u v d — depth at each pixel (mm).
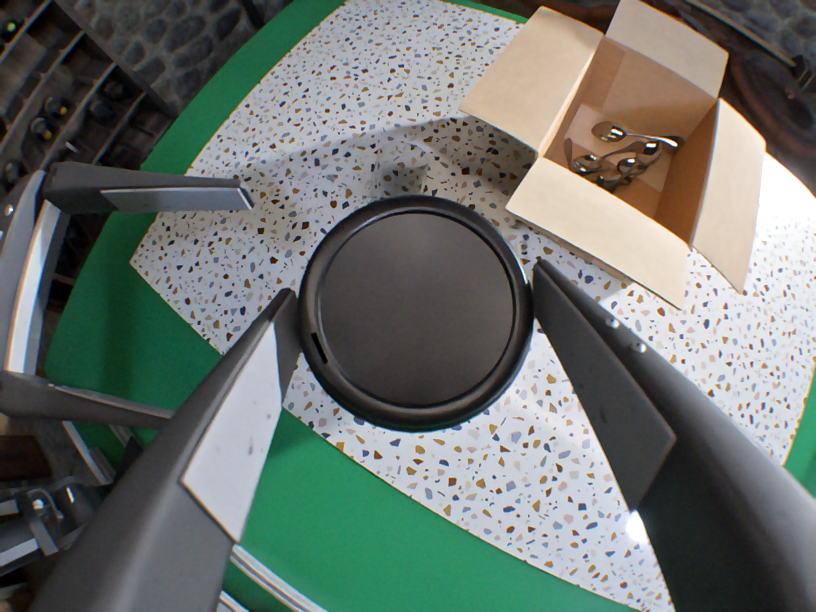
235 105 558
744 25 702
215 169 528
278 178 502
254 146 525
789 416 321
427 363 87
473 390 84
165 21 1146
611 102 416
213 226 503
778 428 322
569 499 362
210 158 536
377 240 90
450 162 468
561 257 422
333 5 592
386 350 86
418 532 379
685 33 283
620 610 313
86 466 1378
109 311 510
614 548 337
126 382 475
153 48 1194
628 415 51
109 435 462
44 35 657
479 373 87
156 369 471
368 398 82
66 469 1396
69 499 274
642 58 317
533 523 362
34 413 85
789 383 331
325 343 84
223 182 115
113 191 111
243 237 490
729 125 277
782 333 348
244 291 471
